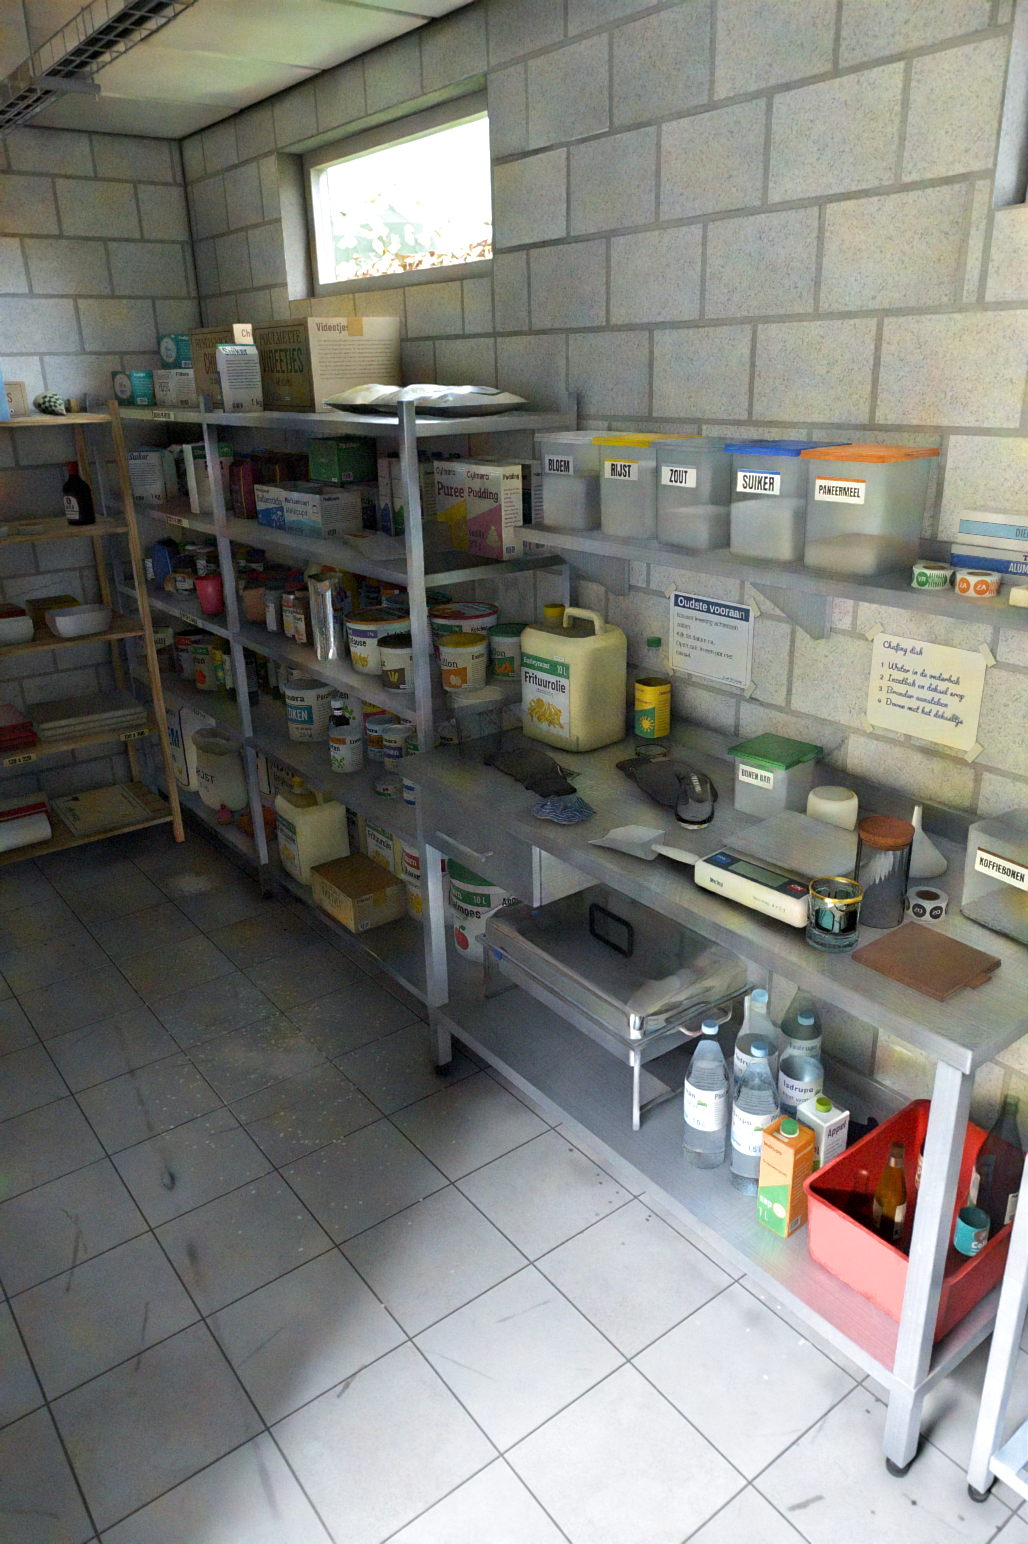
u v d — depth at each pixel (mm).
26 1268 2275
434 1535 1736
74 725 3998
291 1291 2202
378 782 3071
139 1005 3207
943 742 2050
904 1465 1786
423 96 2846
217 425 4418
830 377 2060
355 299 3344
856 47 1861
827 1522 1740
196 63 3056
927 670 2041
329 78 3169
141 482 3931
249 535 3174
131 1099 2795
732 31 2050
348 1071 2883
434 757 2558
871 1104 2424
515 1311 2142
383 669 2790
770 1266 1956
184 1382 2010
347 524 3080
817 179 1982
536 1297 2172
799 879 1792
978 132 1734
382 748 3338
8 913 3775
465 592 3245
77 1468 1857
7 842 3942
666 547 2182
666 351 2375
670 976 2339
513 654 2838
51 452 4093
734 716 2476
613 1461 1846
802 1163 1974
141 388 3971
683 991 2314
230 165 3792
